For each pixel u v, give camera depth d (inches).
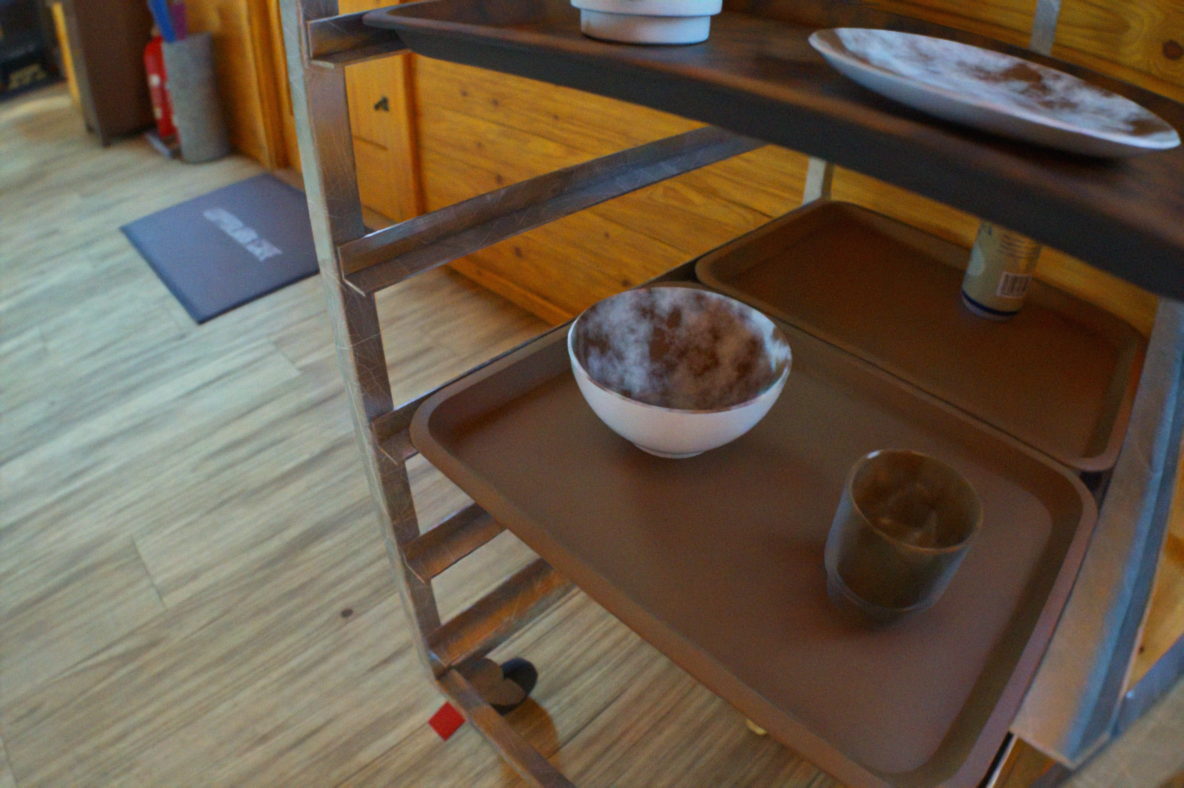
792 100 6.82
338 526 39.58
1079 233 5.73
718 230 41.66
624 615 13.78
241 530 38.81
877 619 14.44
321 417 47.43
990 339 23.82
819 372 21.65
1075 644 8.13
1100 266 5.82
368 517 40.27
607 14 12.64
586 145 46.40
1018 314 25.43
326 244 15.42
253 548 37.79
